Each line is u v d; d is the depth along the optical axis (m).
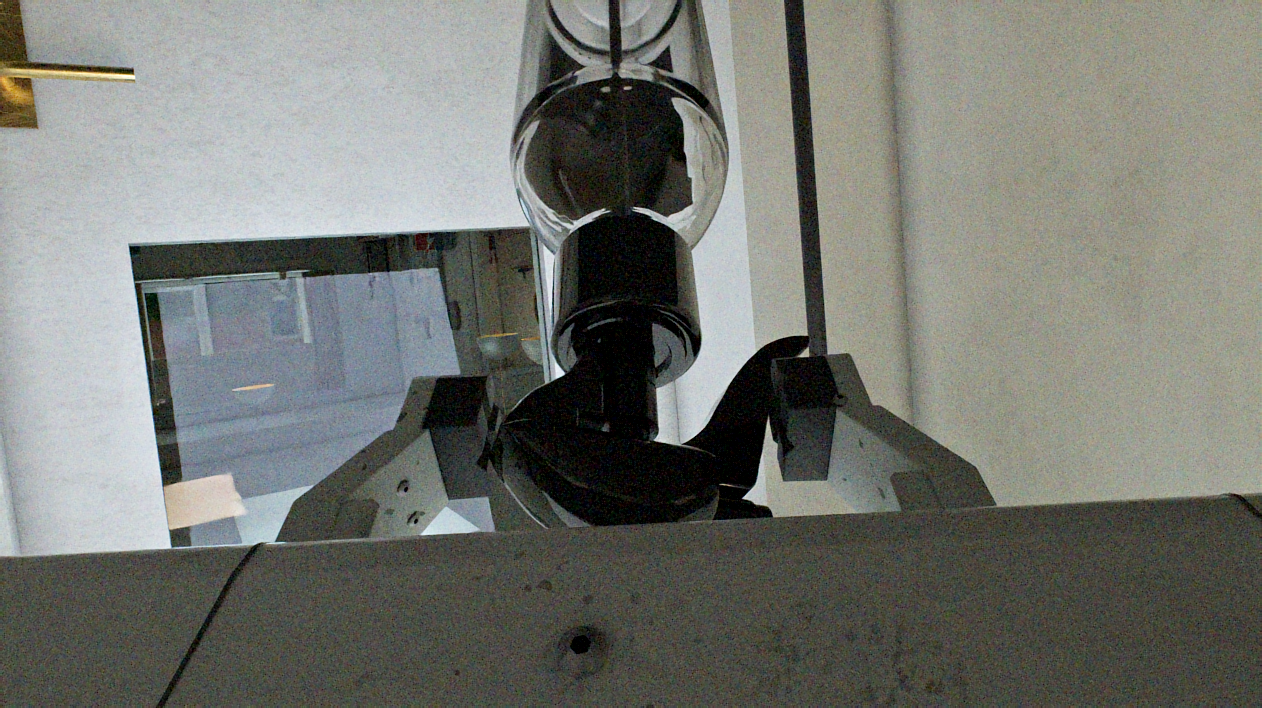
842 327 1.167
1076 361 1.023
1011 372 1.104
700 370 1.194
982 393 1.149
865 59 1.182
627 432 0.140
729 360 1.128
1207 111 0.863
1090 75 0.965
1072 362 1.027
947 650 0.082
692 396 1.221
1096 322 0.994
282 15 0.975
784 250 1.100
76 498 0.872
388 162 1.049
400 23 1.054
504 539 0.099
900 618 0.085
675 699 0.079
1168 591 0.086
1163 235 0.916
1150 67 0.907
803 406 0.130
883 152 1.209
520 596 0.090
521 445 0.126
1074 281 1.012
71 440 0.869
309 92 0.994
